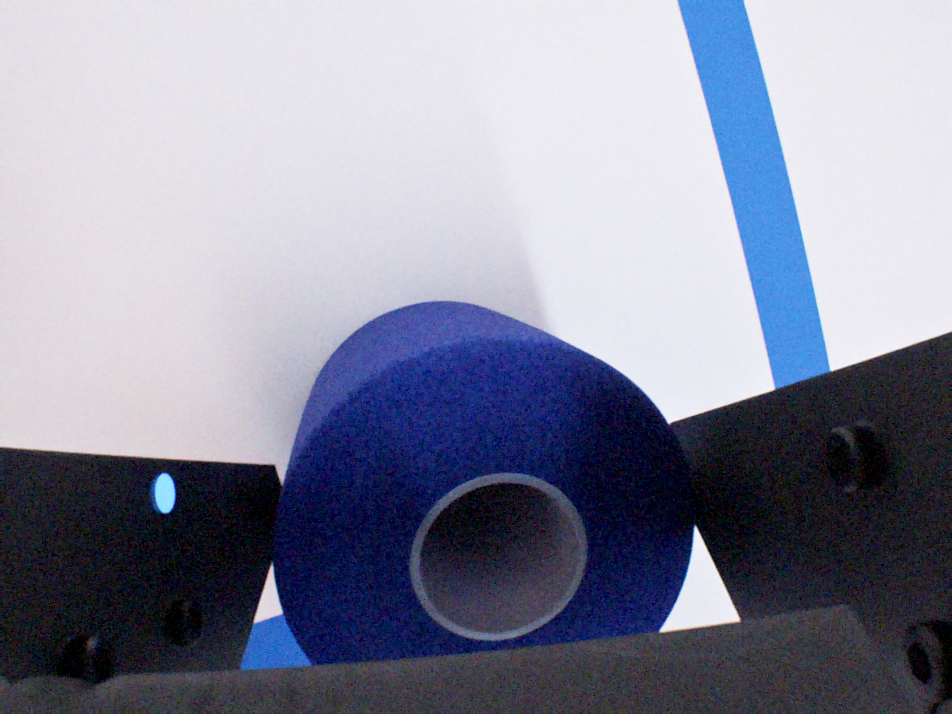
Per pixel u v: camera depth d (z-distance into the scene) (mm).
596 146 170
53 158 147
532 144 167
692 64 172
